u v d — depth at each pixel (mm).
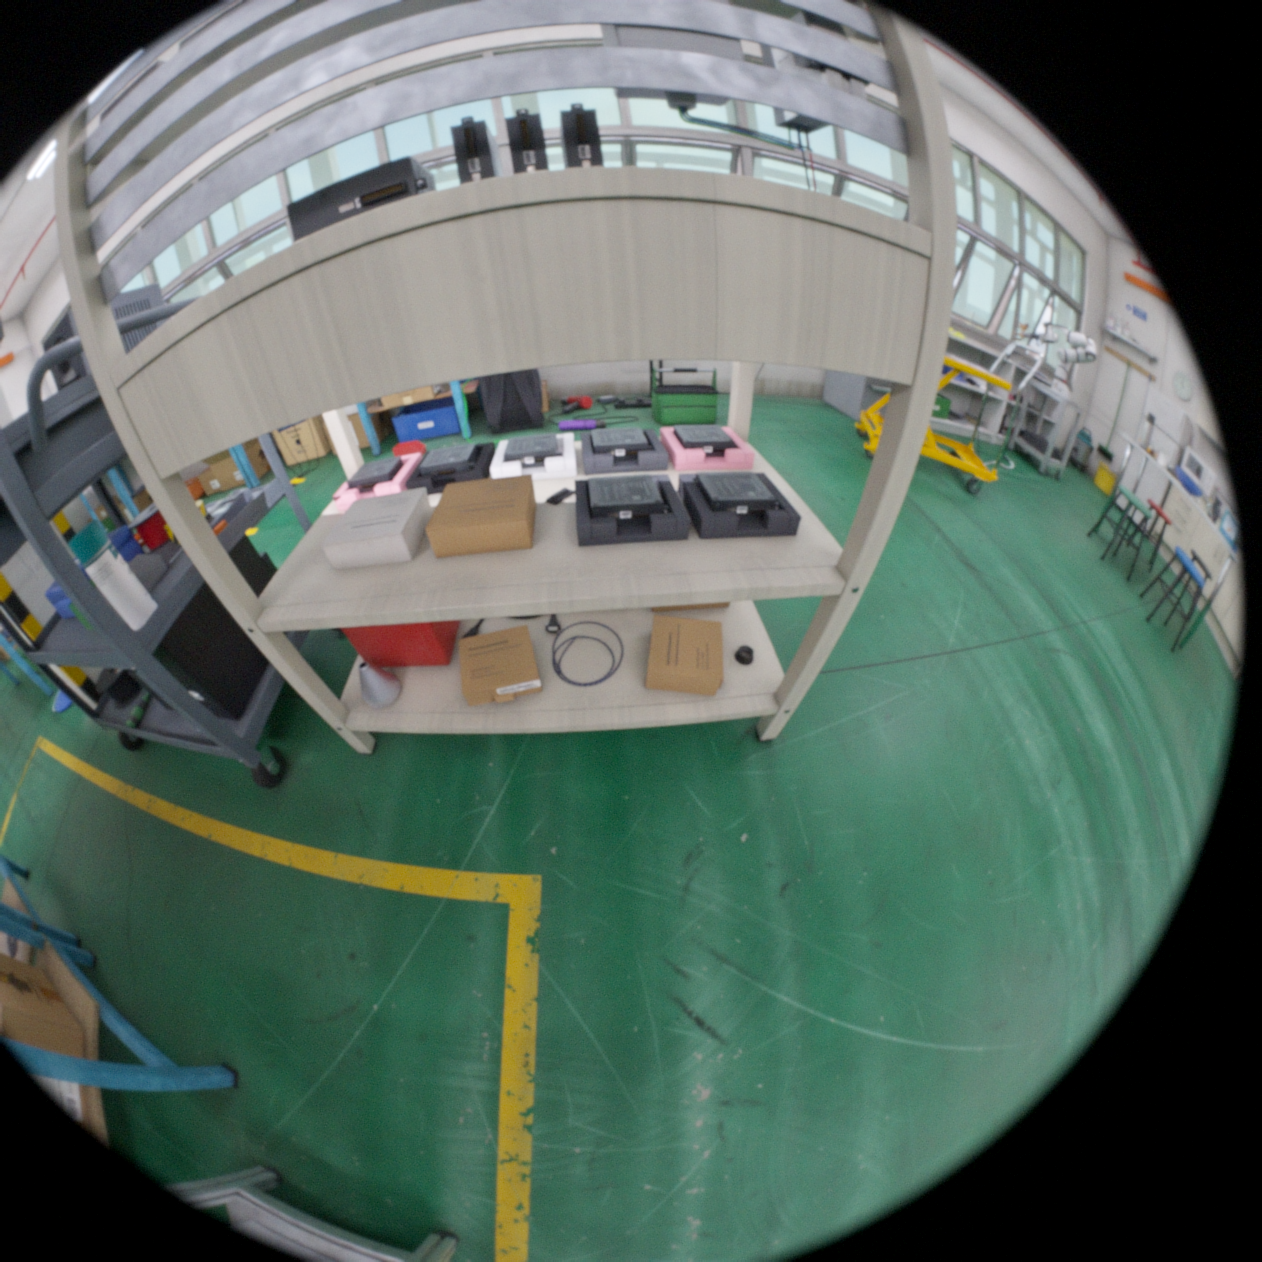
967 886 366
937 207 105
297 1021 374
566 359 266
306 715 874
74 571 295
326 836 652
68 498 290
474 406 2528
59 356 170
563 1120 269
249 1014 361
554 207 182
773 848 551
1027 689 582
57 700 979
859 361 234
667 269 211
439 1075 332
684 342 249
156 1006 298
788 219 165
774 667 669
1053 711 505
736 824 596
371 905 554
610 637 775
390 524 523
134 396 242
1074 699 488
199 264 1489
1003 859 360
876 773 592
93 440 317
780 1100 226
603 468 645
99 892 459
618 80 109
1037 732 496
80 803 647
